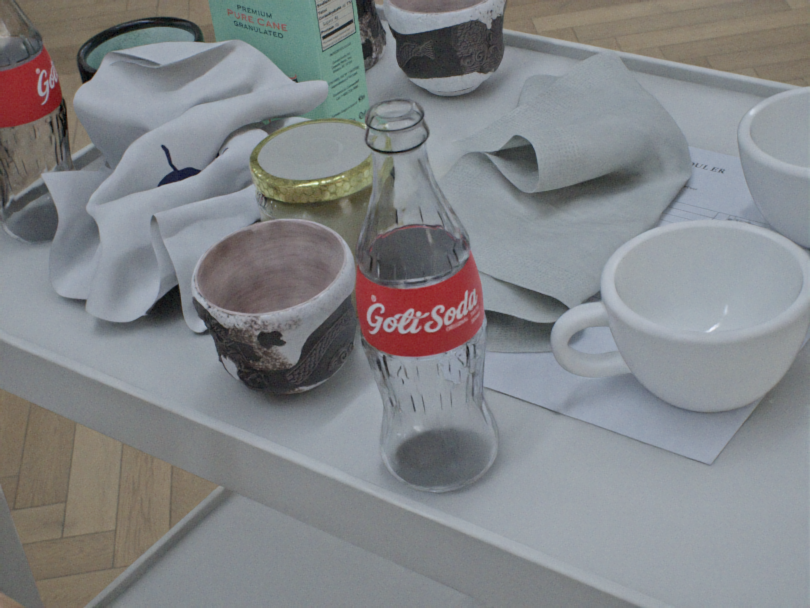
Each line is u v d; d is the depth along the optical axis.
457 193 0.830
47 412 2.159
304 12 0.860
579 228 0.791
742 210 0.800
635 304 0.689
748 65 2.775
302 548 1.077
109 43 0.893
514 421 0.682
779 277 0.676
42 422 2.141
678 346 0.626
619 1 3.066
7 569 0.940
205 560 1.079
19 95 0.803
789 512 0.614
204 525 1.109
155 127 0.803
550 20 3.031
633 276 0.686
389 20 0.920
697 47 2.858
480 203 0.817
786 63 2.764
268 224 0.717
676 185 0.815
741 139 0.750
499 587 0.620
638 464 0.649
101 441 2.090
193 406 0.718
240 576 1.061
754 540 0.604
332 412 0.702
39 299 0.811
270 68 0.850
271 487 0.686
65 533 1.943
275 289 0.736
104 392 0.733
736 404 0.655
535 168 0.835
